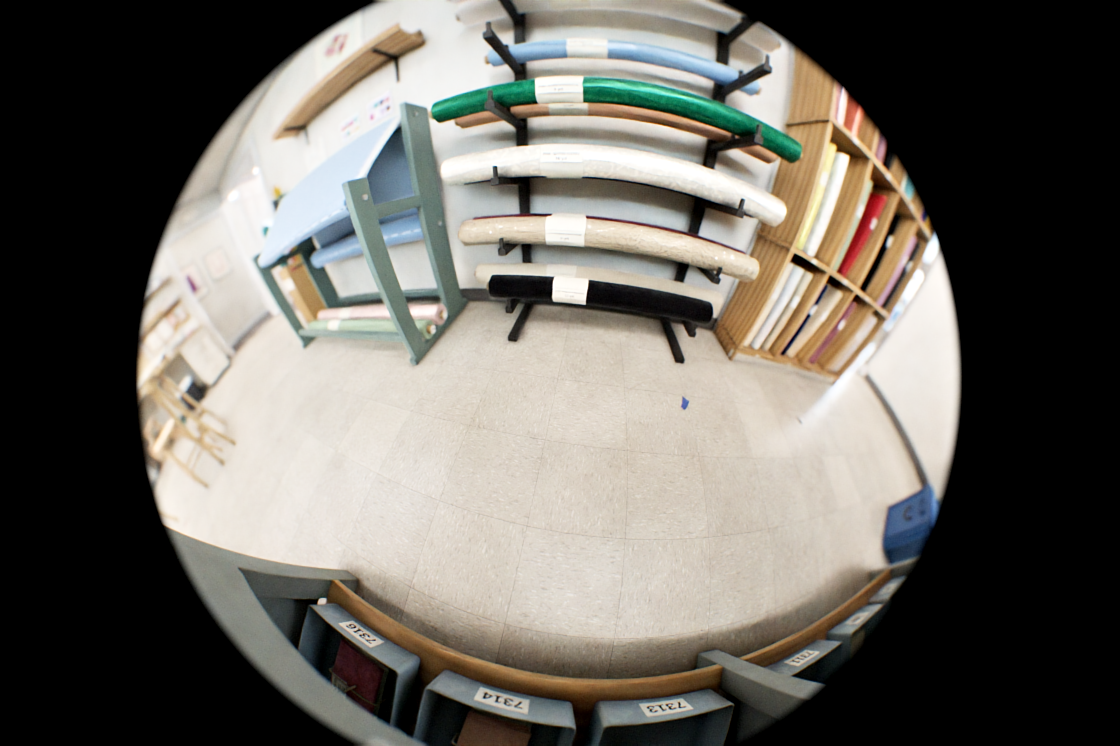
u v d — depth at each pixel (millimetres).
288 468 573
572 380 966
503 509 603
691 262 725
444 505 598
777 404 838
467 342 1158
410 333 950
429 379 971
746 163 520
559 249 1138
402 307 861
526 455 731
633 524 562
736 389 919
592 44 247
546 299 1024
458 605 394
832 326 656
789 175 398
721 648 238
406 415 829
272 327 1679
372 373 1002
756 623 254
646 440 760
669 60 237
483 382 959
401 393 910
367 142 461
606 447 748
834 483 478
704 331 1267
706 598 367
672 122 441
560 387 939
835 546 297
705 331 1268
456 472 679
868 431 589
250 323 1946
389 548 475
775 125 299
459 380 967
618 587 437
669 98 304
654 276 1136
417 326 1050
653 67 324
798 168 333
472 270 1316
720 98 319
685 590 400
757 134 261
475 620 369
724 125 314
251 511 368
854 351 704
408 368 1024
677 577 432
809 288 641
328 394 892
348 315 1238
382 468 660
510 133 683
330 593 257
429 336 1113
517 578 464
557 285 958
